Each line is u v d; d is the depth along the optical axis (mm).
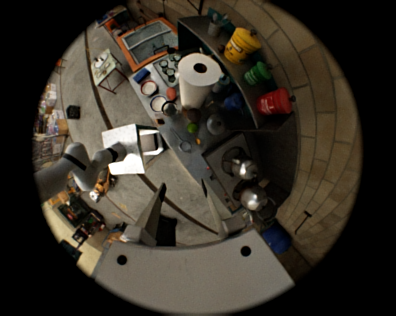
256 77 181
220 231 50
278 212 665
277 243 443
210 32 138
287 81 163
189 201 1646
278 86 217
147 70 317
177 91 406
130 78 321
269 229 696
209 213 1867
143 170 554
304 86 110
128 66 788
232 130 475
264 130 244
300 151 262
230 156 459
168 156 1345
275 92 164
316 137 150
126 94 954
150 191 1446
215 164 455
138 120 1119
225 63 203
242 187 544
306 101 135
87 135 901
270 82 215
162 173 1398
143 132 1052
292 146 277
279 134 334
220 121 415
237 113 457
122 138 471
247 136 545
